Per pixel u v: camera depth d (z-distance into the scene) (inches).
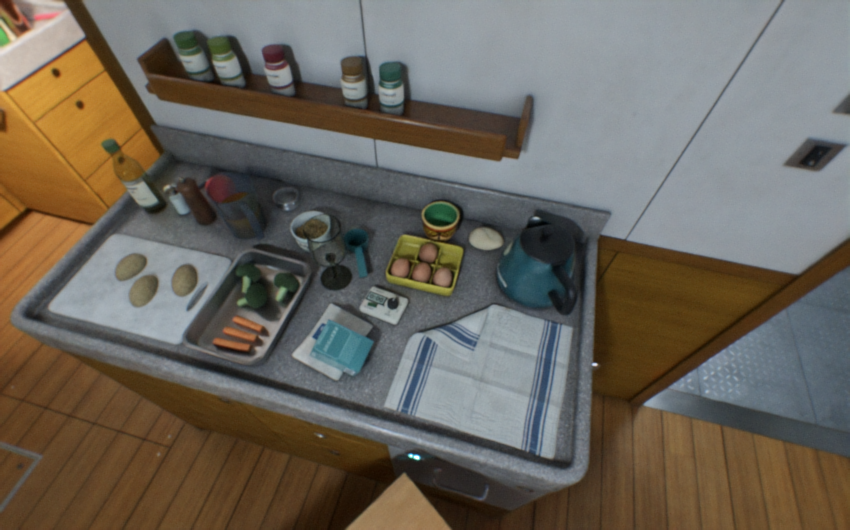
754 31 24.03
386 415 31.03
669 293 44.21
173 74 35.26
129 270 37.02
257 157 43.18
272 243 40.40
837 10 22.34
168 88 33.18
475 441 30.02
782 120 27.49
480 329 34.64
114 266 38.13
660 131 30.27
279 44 32.74
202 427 61.41
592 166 34.15
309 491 60.28
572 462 28.53
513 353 33.96
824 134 27.50
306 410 30.18
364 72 32.74
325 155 41.22
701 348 50.31
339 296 36.99
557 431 30.47
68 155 70.75
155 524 57.76
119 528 57.45
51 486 60.36
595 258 38.23
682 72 26.75
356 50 31.44
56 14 66.23
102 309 35.53
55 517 58.14
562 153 33.91
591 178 35.12
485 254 39.85
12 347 72.79
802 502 60.02
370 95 33.73
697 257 39.10
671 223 36.70
